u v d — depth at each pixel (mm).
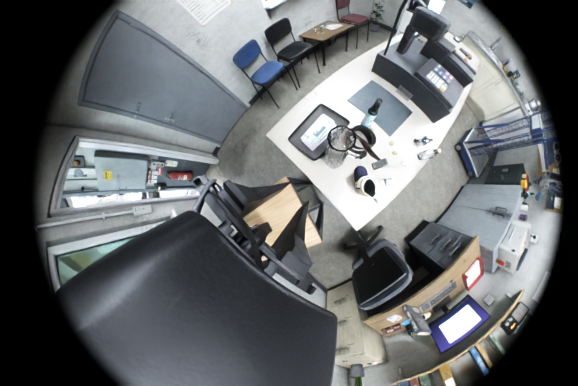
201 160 1469
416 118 286
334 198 418
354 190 395
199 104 949
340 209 414
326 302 1149
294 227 111
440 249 516
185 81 605
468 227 419
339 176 408
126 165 516
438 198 870
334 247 1321
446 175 806
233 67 836
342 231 1283
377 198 347
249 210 109
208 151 1640
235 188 76
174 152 993
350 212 404
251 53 738
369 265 593
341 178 406
